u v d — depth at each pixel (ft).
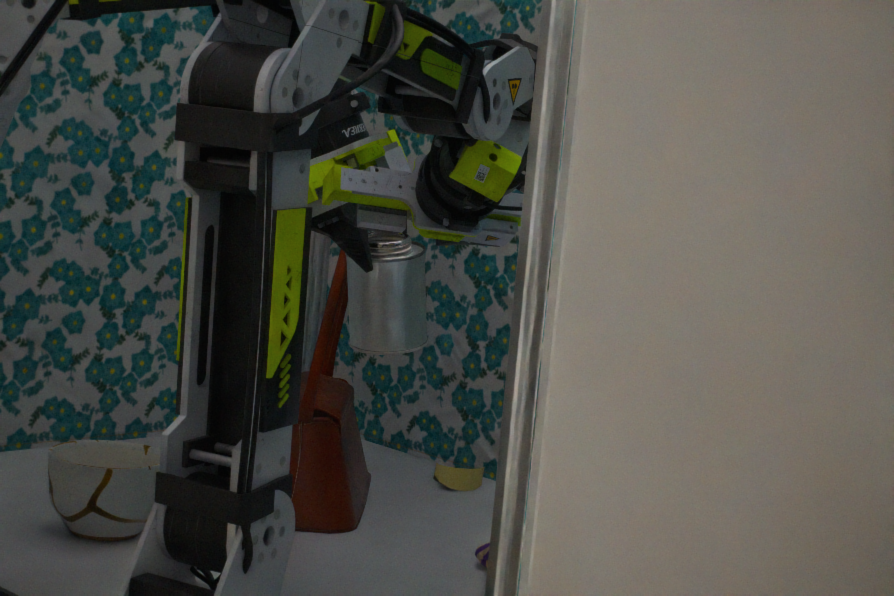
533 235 2.489
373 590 5.027
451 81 3.902
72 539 5.258
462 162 4.197
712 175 2.658
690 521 2.756
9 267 6.168
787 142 2.781
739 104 2.677
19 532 5.280
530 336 2.511
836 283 2.942
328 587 5.016
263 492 3.472
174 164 6.591
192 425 3.573
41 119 6.166
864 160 2.944
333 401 5.817
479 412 6.558
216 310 3.576
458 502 6.136
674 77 2.558
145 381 6.652
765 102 2.723
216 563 3.497
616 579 2.646
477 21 6.510
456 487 6.293
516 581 2.523
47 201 6.234
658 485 2.683
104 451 5.500
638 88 2.505
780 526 2.937
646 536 2.682
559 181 2.449
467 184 4.234
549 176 2.458
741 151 2.699
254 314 3.328
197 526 3.492
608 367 2.555
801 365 2.907
